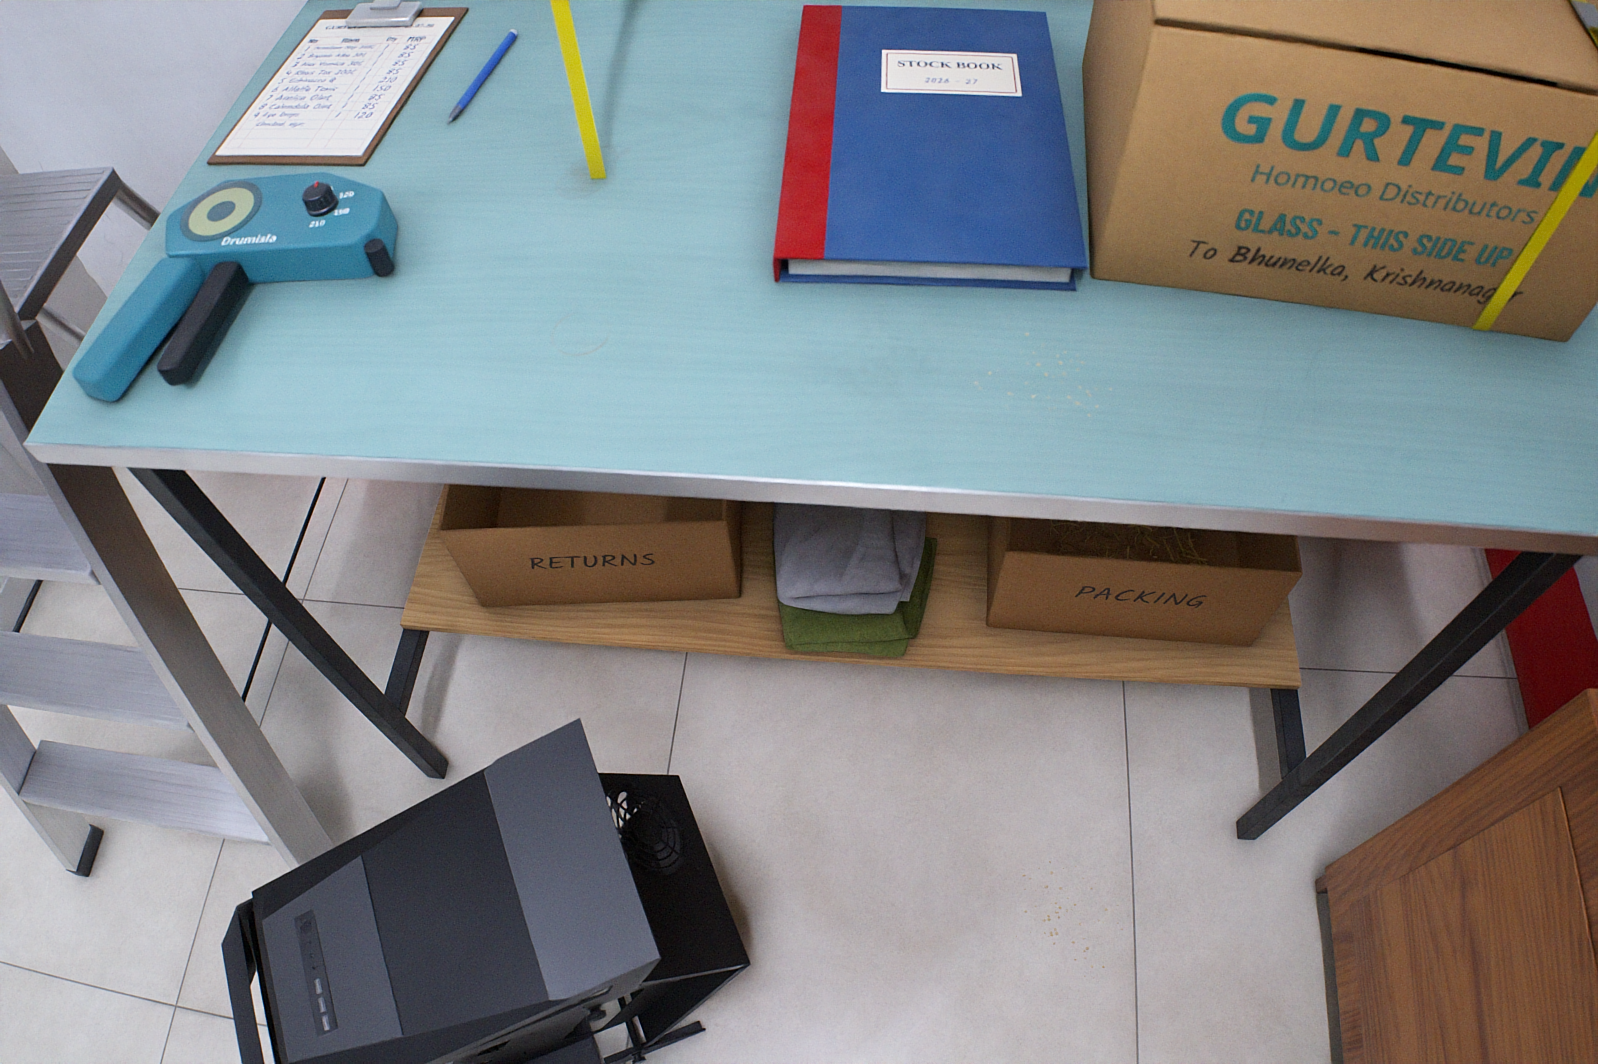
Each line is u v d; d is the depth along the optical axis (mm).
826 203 711
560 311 695
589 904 784
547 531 1100
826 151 741
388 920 818
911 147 743
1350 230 627
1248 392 647
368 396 661
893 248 686
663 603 1240
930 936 1218
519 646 1432
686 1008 1045
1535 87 515
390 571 1501
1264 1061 1124
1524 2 549
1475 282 642
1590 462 615
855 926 1226
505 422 646
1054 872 1254
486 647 1432
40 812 1157
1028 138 747
